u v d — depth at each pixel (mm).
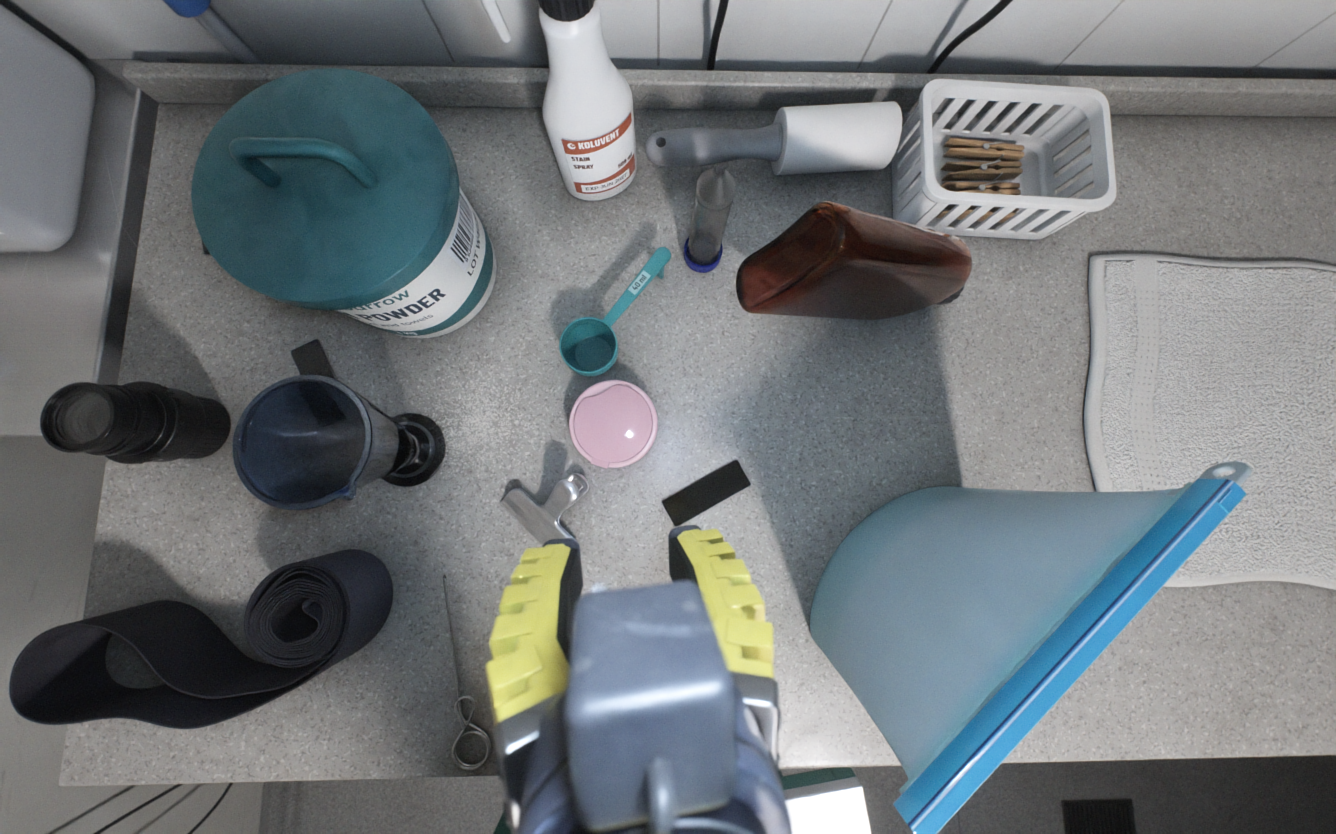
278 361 378
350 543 361
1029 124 394
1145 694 361
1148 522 224
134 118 403
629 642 64
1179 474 381
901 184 392
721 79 388
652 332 389
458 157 405
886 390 387
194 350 377
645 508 370
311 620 336
